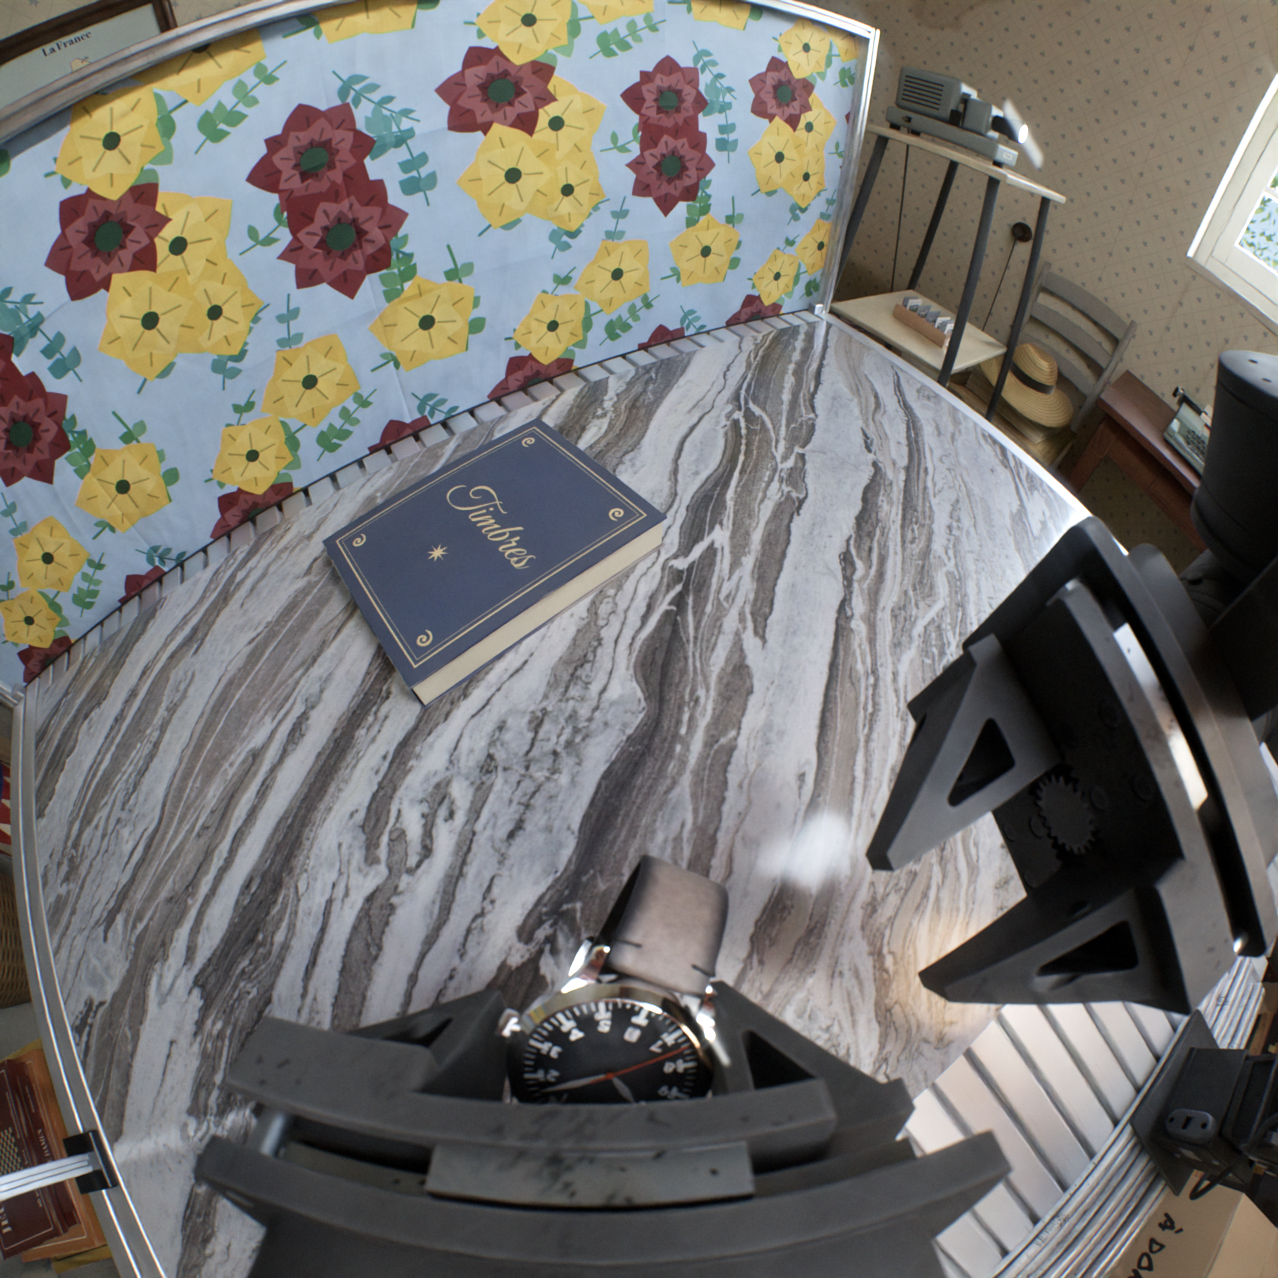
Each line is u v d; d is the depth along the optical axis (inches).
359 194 14.24
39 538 14.12
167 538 19.60
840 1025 11.90
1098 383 43.47
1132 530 50.92
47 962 10.47
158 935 12.26
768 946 13.30
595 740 16.62
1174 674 2.59
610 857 14.75
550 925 13.72
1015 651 3.78
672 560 20.24
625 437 24.08
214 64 6.65
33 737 15.77
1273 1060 4.50
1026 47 22.38
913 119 22.92
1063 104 24.75
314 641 18.52
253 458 20.18
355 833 14.91
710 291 27.52
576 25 11.64
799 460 23.37
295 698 17.28
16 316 7.96
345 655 18.20
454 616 17.10
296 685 17.55
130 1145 7.38
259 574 20.32
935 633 18.54
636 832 15.13
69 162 5.86
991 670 3.85
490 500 19.80
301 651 18.30
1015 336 35.57
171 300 12.59
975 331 38.10
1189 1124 5.56
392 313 19.31
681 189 21.03
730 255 25.94
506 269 20.60
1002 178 18.79
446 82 11.95
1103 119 22.39
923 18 27.92
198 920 12.83
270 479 21.54
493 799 15.63
